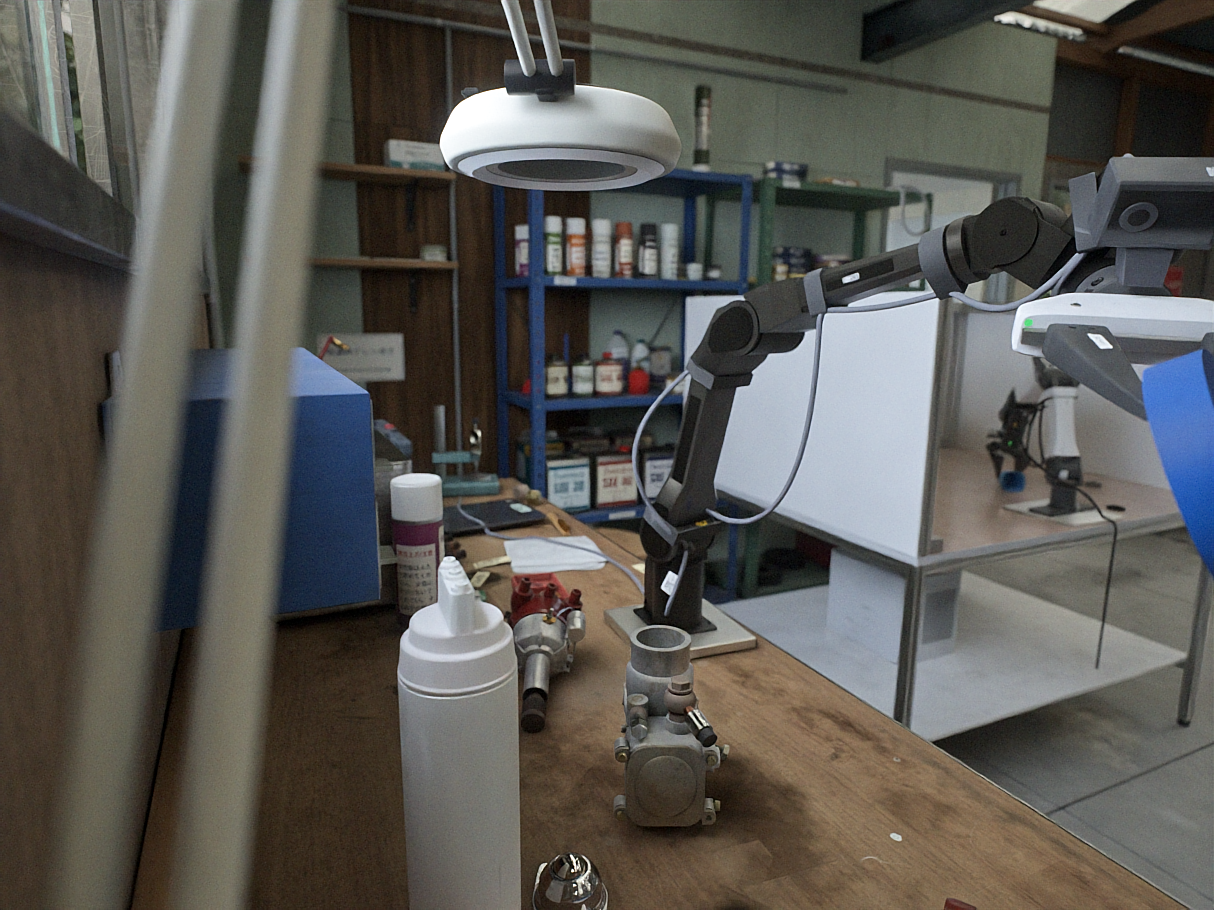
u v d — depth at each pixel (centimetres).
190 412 42.0
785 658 91.4
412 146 259.2
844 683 219.6
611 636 97.2
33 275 30.0
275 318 11.5
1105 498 228.7
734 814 62.9
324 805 63.6
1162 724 240.5
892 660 232.3
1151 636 306.6
